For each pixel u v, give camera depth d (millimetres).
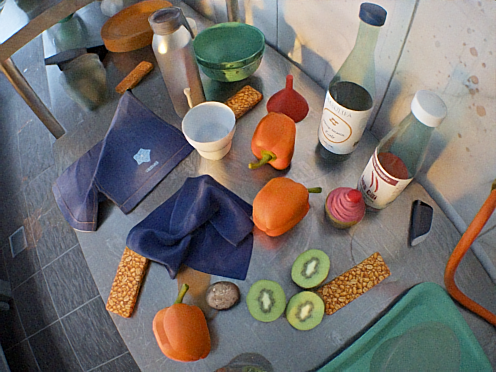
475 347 294
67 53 697
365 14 255
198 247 444
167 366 363
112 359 1046
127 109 564
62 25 1002
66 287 1207
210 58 594
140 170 504
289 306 370
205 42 582
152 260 442
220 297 375
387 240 423
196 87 499
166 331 327
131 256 432
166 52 409
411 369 319
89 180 516
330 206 416
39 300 1175
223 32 586
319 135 473
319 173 488
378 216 443
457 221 419
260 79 600
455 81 296
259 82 596
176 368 362
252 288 376
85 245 460
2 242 1340
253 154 515
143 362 366
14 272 1249
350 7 385
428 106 251
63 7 384
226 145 464
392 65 389
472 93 278
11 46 365
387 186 364
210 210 447
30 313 1140
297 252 431
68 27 975
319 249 430
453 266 279
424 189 456
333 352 356
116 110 577
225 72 529
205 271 427
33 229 1365
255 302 367
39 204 1437
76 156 551
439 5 244
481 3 186
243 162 509
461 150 347
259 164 462
